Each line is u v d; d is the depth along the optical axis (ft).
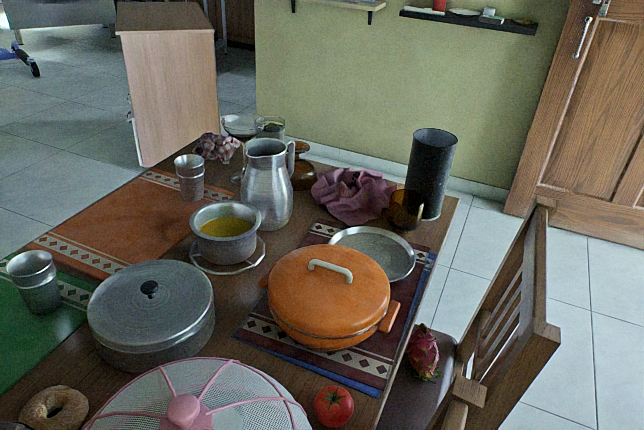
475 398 1.857
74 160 9.295
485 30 7.566
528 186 8.076
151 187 3.961
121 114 11.229
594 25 6.571
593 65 6.817
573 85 7.048
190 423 1.677
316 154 10.029
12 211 7.792
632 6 6.292
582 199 7.817
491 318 3.365
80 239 3.344
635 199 7.482
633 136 7.075
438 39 7.921
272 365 2.560
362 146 9.518
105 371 2.472
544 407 5.292
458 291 6.786
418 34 8.011
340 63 8.833
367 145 9.461
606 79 6.838
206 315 2.558
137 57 7.821
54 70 13.486
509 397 2.401
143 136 8.578
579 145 7.430
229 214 3.327
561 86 7.109
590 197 7.755
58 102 11.612
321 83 9.194
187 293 2.643
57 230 3.414
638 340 6.198
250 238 3.079
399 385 3.660
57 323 2.708
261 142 3.462
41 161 9.193
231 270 3.174
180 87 8.310
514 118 8.057
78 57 14.567
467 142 8.599
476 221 8.297
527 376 2.287
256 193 3.364
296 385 2.465
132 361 2.411
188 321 2.475
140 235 3.419
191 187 3.724
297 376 2.511
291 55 9.157
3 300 2.830
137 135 8.565
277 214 3.457
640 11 6.284
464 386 1.893
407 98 8.645
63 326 2.692
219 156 4.385
